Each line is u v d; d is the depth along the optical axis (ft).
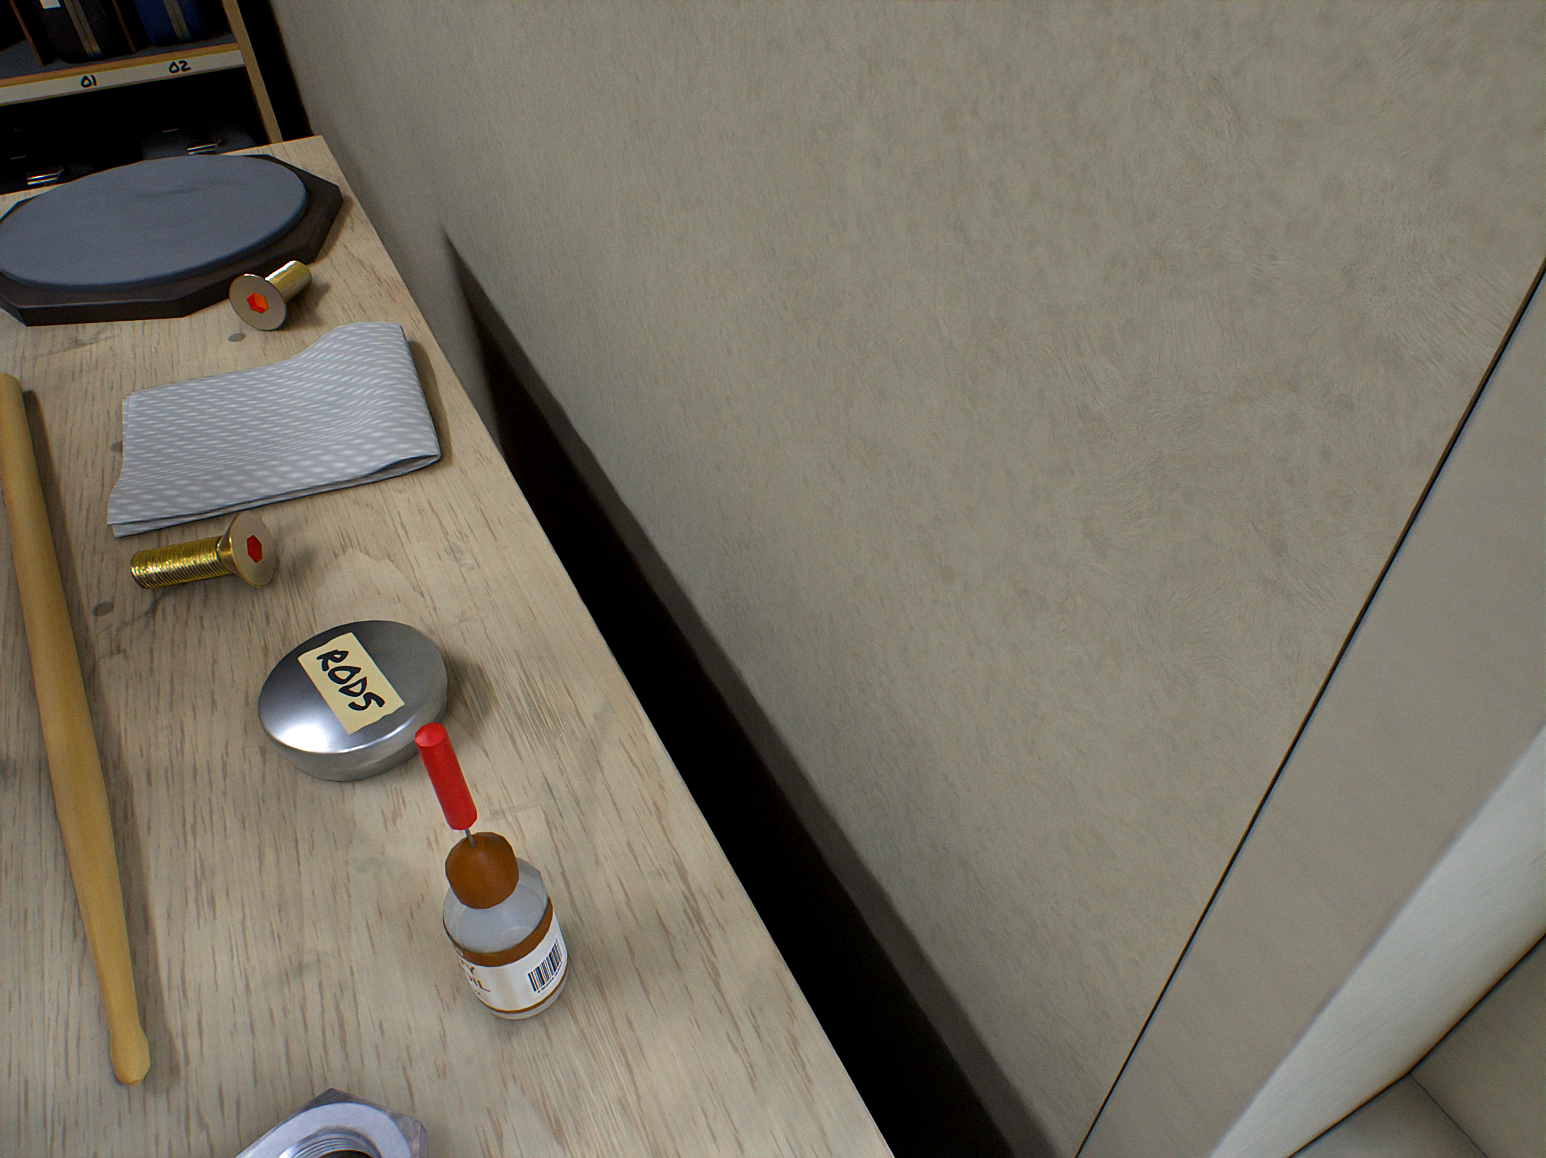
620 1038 0.965
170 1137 0.910
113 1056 0.928
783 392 1.147
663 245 1.334
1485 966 0.981
